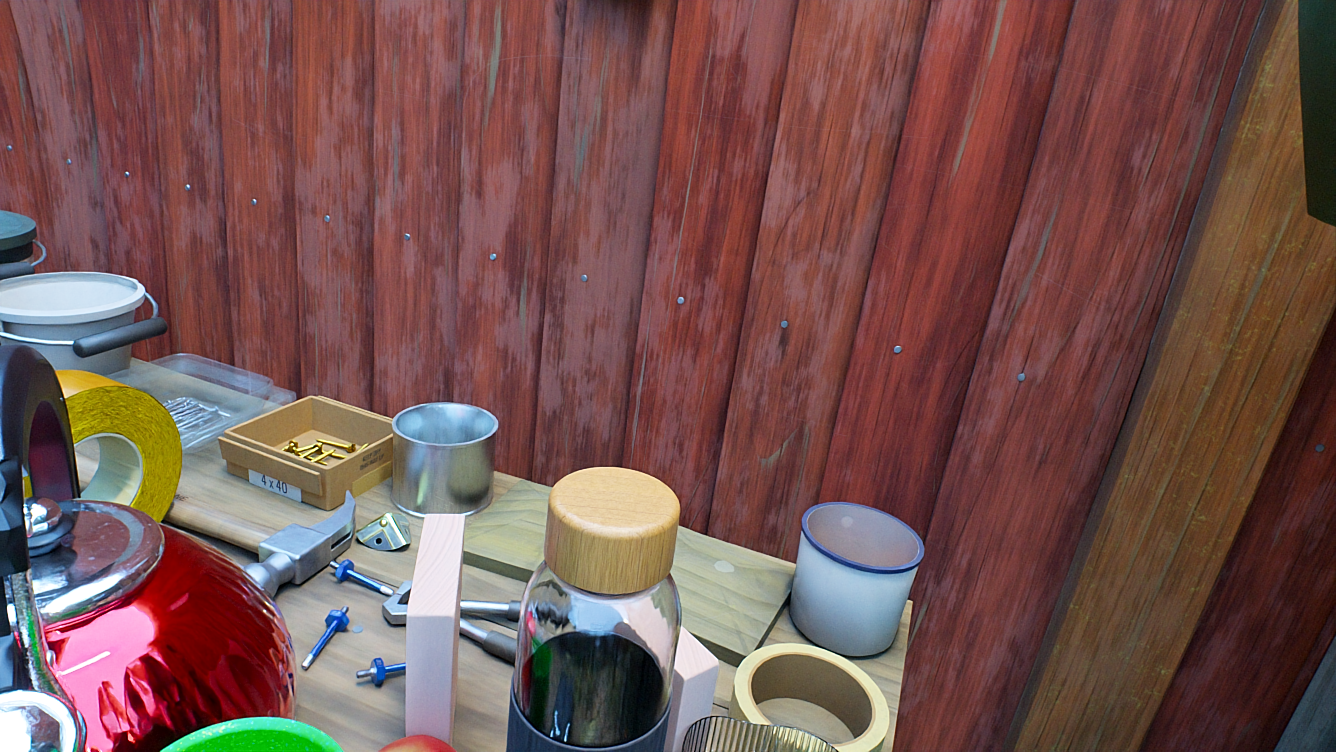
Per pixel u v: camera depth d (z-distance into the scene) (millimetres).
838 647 577
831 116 661
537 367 839
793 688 533
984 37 607
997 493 710
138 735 333
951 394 704
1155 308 634
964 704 788
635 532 280
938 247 665
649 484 311
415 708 404
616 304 783
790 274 710
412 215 825
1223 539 632
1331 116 290
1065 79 593
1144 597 667
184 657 360
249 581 435
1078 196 618
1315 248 553
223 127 865
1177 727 715
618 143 731
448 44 761
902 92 645
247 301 932
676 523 295
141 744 333
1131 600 672
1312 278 559
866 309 692
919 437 722
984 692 780
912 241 667
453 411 727
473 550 619
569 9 700
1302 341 573
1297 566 645
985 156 635
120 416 540
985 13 602
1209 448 616
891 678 568
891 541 619
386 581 595
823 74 651
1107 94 591
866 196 677
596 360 807
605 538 278
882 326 695
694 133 700
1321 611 654
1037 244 635
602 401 821
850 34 638
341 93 812
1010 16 599
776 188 688
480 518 661
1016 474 701
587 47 708
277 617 436
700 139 701
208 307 963
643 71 706
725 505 799
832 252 697
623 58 706
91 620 347
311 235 871
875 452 735
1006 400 681
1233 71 569
